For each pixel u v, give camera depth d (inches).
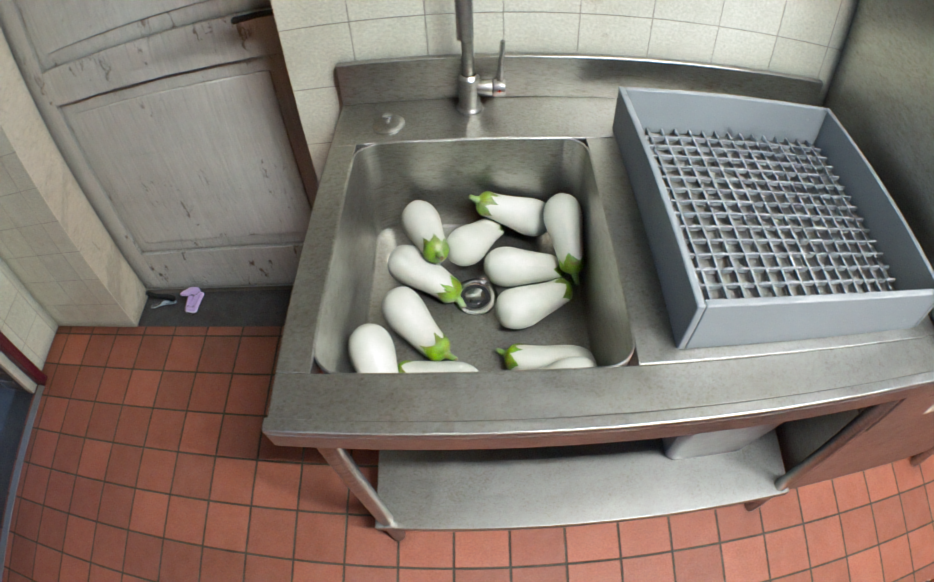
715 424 24.99
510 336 38.46
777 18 35.04
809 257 30.82
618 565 49.87
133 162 54.72
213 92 48.58
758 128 37.91
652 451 49.90
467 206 43.75
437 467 49.90
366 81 40.54
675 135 38.48
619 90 36.03
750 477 47.15
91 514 51.70
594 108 41.03
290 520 53.64
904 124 28.77
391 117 39.36
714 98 36.01
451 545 52.17
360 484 36.10
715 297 29.36
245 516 53.64
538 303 37.13
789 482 43.77
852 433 34.24
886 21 27.90
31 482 53.18
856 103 34.58
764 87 39.91
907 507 48.33
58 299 64.45
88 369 65.37
